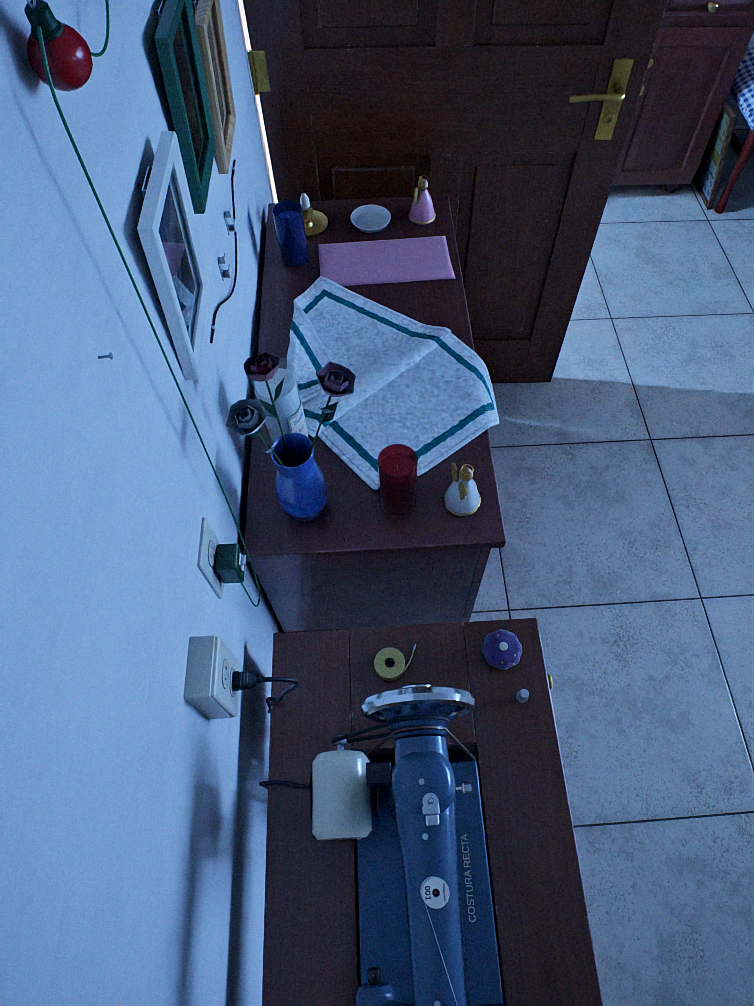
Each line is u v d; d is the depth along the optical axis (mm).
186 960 652
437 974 601
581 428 2160
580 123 1455
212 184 959
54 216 459
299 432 1012
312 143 1486
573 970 792
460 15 1259
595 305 2458
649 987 1379
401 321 1242
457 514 1022
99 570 507
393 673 971
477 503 1025
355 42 1310
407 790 675
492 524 1018
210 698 703
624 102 1413
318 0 1235
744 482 2045
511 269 1825
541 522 1978
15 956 359
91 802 468
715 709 1685
